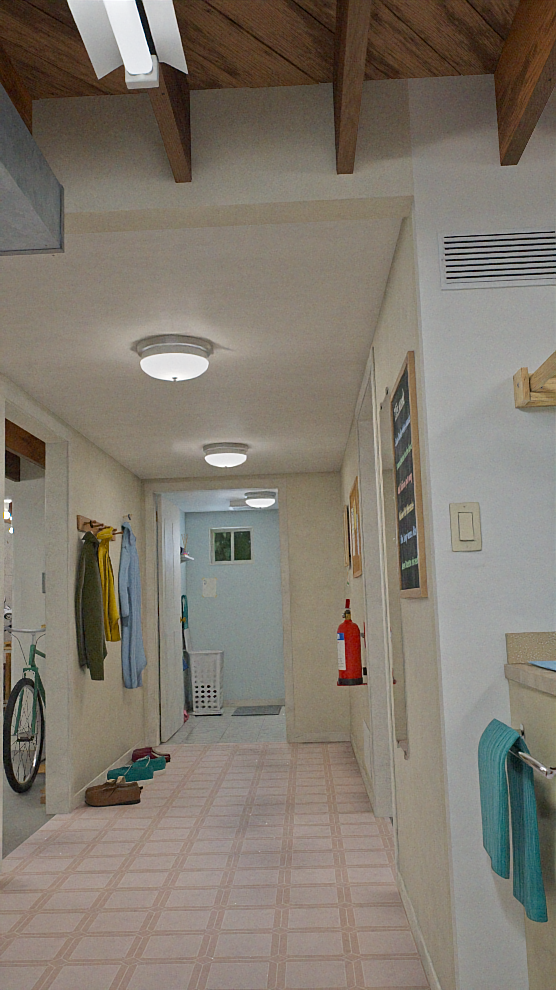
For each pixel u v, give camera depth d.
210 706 9.031
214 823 4.175
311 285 2.824
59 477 4.701
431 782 2.209
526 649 1.947
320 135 2.144
